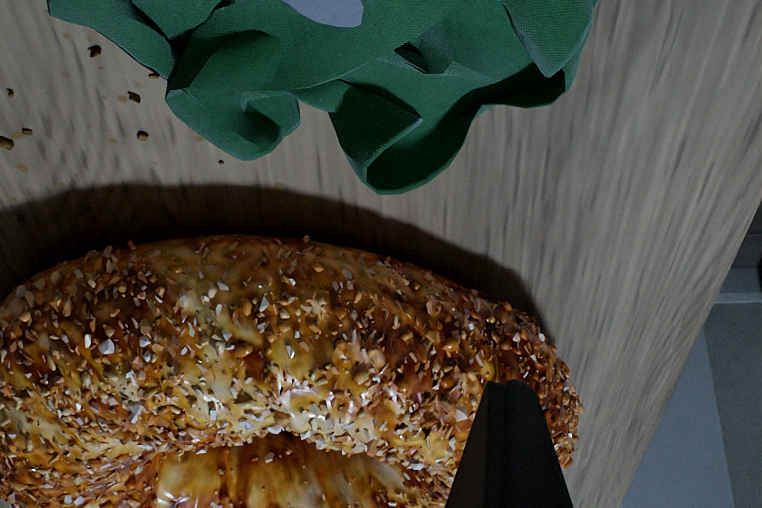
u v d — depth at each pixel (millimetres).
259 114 208
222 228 252
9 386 243
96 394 234
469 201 244
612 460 372
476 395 246
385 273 239
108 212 246
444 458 252
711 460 1656
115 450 251
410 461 250
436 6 183
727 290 1996
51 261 263
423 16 184
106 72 208
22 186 238
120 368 230
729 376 1927
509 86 208
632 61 207
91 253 238
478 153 230
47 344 233
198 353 229
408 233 255
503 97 210
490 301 258
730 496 1629
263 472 310
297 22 189
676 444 1665
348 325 231
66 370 234
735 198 244
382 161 212
